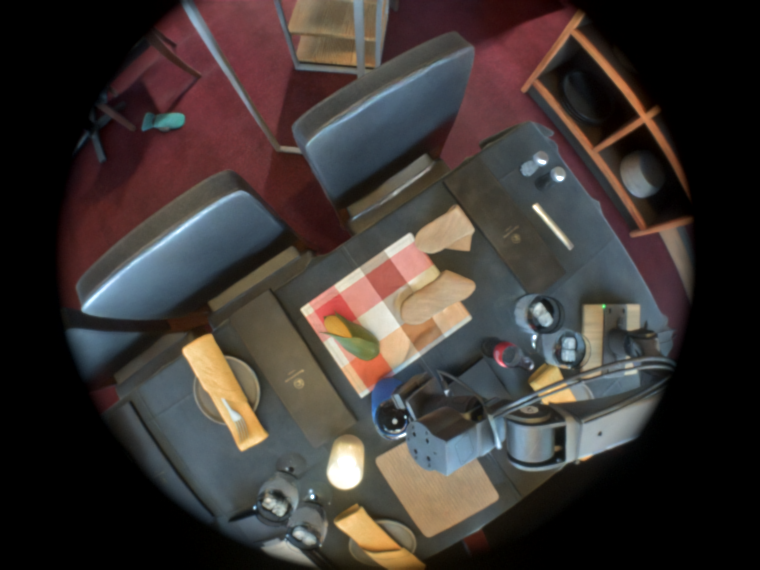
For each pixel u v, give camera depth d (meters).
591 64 1.382
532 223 0.693
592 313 0.655
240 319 0.638
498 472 0.615
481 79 1.576
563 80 1.397
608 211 1.490
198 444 0.610
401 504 0.602
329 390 0.623
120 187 1.454
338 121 0.527
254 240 0.668
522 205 0.699
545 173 0.711
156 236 0.487
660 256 1.465
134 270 0.497
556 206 0.701
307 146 0.531
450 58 0.555
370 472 0.612
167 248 0.508
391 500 0.603
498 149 0.717
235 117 1.516
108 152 1.482
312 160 0.569
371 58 1.507
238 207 0.540
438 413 0.340
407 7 1.638
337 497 0.602
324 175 0.633
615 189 1.407
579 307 0.669
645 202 1.377
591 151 1.410
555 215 0.697
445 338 0.654
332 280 0.666
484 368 0.635
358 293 0.663
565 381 0.243
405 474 0.609
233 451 0.610
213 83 1.544
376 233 0.682
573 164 1.521
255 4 1.629
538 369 0.640
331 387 0.624
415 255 0.677
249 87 1.542
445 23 1.626
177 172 1.470
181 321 0.889
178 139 1.495
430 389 0.447
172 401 0.621
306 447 0.617
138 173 1.466
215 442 0.612
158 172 1.469
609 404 0.286
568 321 0.664
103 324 0.579
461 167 0.708
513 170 0.710
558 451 0.294
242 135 1.502
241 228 0.596
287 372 0.626
